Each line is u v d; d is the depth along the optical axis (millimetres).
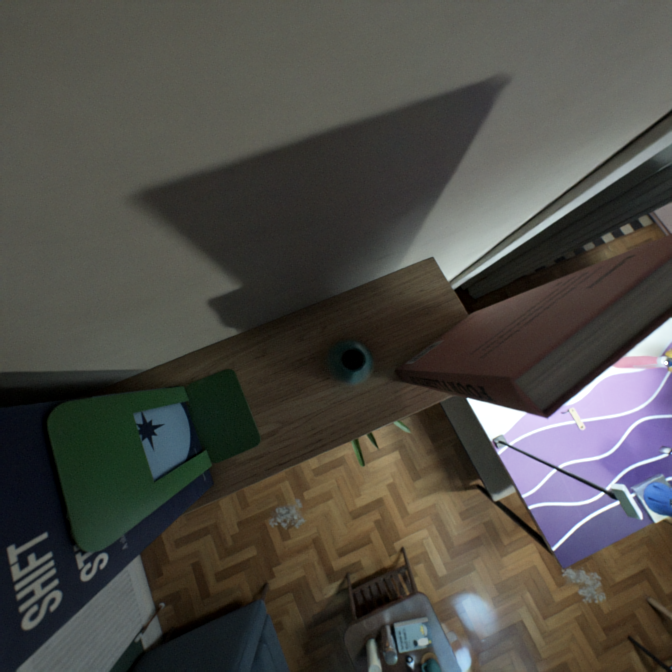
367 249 252
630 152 263
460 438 1700
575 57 126
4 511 141
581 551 1148
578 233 1147
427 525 1806
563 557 1144
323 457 1895
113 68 67
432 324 353
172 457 271
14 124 70
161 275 160
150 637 1625
